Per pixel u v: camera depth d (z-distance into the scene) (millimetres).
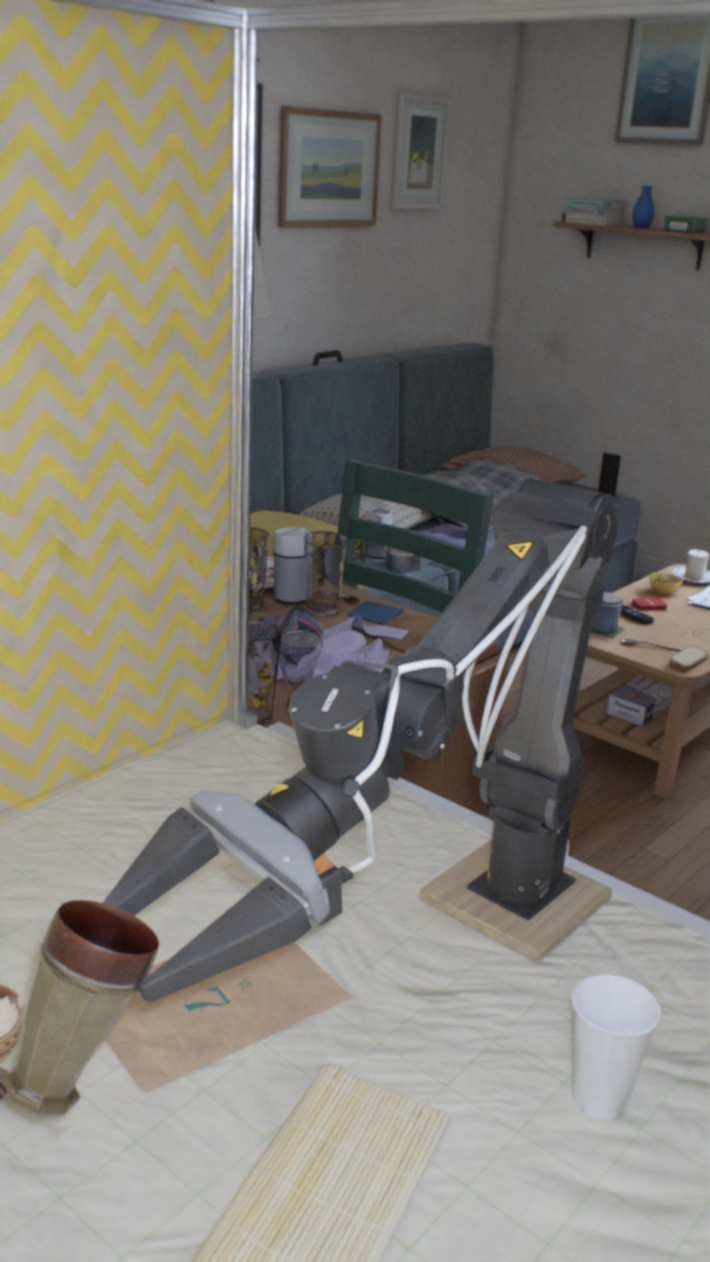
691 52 4105
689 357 4426
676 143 4224
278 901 729
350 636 2165
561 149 4558
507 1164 877
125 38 1115
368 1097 919
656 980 1084
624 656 3085
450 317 4755
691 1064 984
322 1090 920
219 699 1512
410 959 1095
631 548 4474
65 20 1062
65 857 1224
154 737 1437
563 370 4816
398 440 4385
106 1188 839
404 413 4357
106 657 1335
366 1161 861
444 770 2183
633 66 4261
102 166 1138
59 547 1236
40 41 1049
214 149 1238
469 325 4870
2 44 1022
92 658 1319
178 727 1466
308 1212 819
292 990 1045
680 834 3010
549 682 1084
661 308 4451
